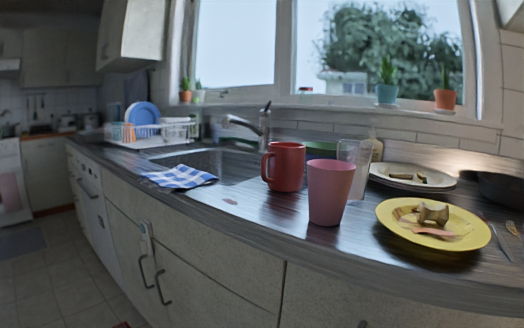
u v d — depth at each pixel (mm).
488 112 504
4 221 1344
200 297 490
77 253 1401
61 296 937
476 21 470
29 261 1113
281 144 531
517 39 379
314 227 332
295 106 899
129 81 1642
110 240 910
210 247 425
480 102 532
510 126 460
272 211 387
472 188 495
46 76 1761
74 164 1263
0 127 1528
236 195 457
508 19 341
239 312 411
